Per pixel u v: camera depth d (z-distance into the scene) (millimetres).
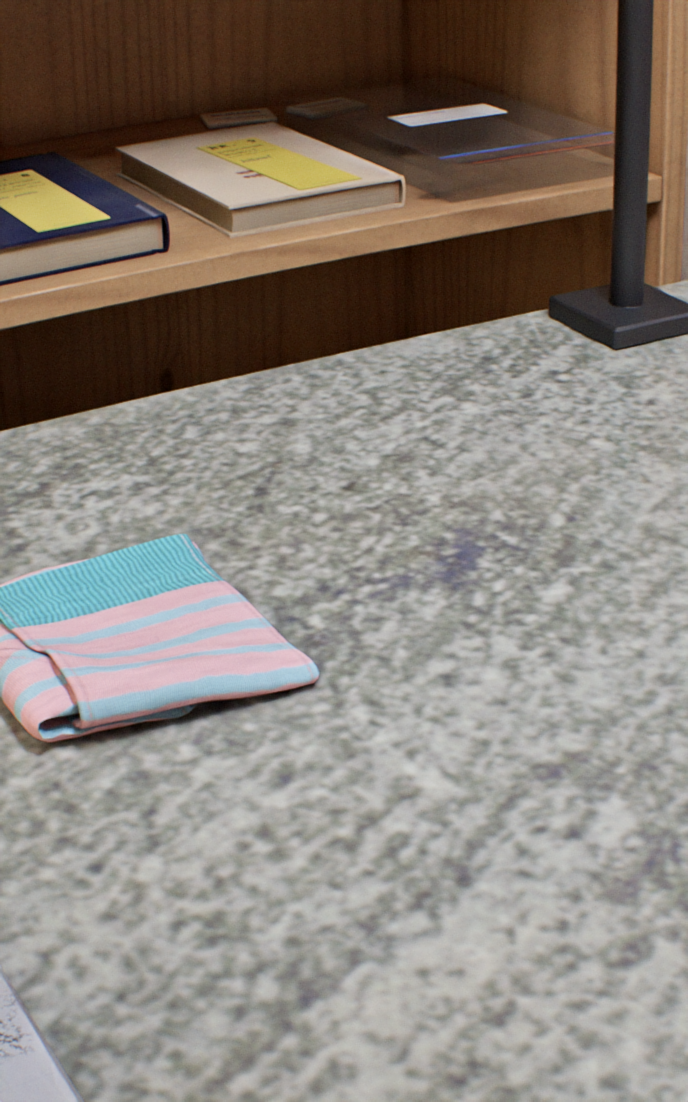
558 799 542
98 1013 458
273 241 1142
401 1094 429
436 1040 447
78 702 566
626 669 610
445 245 1574
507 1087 431
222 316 1570
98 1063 440
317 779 555
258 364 1609
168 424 809
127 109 1442
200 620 628
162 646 612
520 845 522
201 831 531
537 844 522
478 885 505
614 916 490
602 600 654
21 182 1196
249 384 850
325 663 618
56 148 1386
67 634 620
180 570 664
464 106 1356
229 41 1464
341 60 1526
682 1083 429
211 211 1176
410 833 529
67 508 732
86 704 565
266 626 629
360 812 539
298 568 681
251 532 709
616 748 567
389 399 830
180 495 741
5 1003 438
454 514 721
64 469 767
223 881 509
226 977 471
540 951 478
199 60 1457
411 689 602
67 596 646
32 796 548
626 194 878
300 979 470
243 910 497
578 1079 432
